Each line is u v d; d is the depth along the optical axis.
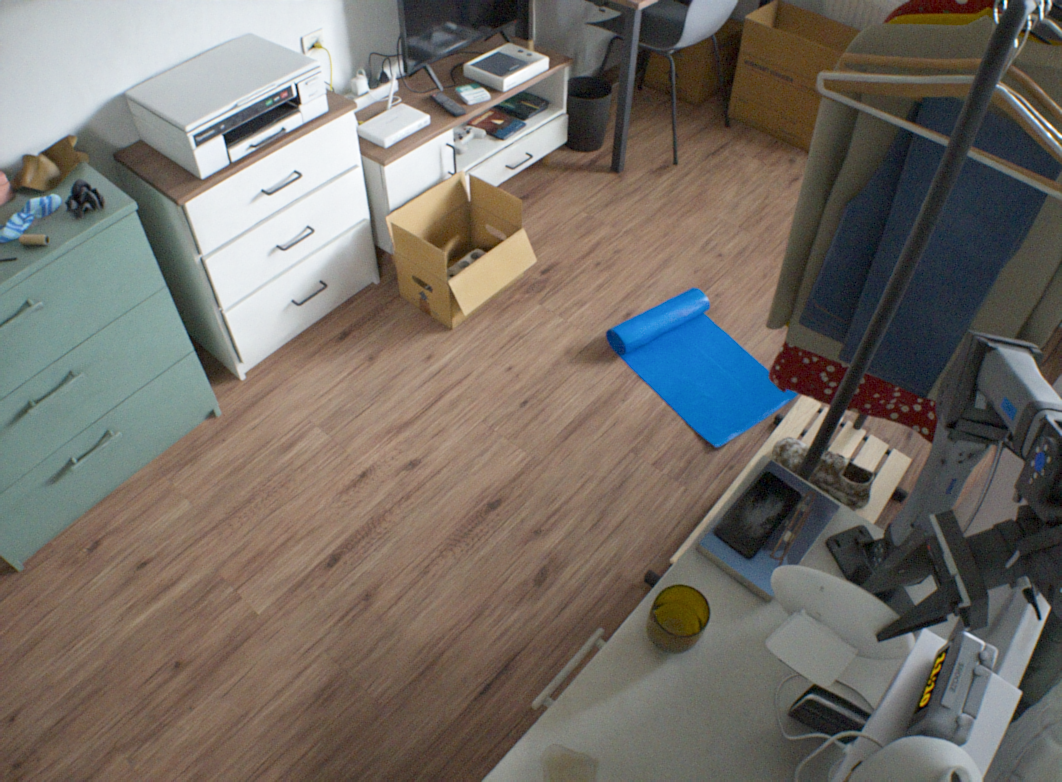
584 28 3.257
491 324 2.459
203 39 1.935
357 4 2.274
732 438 2.171
